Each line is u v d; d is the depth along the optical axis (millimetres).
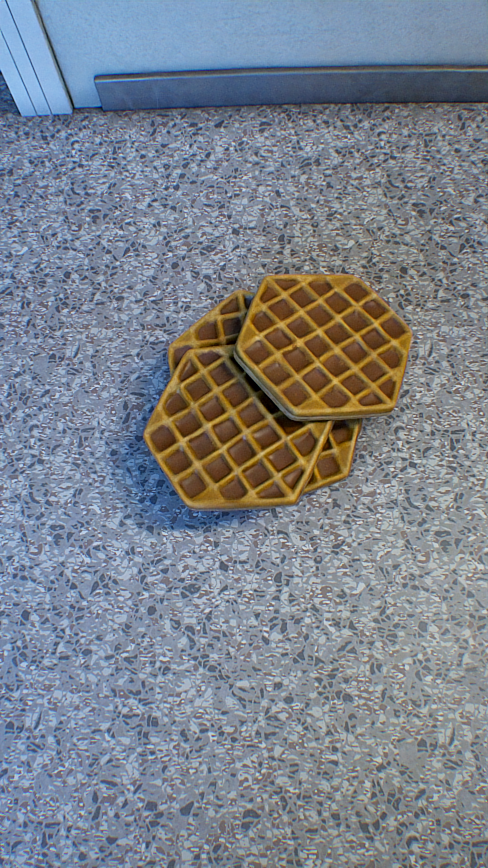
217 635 753
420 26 866
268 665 738
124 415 847
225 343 775
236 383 740
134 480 818
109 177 969
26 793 711
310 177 943
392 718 711
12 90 972
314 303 756
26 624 771
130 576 781
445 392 826
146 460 826
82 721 732
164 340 877
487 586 748
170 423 729
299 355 727
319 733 711
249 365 707
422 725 706
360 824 679
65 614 772
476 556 760
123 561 787
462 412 816
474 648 727
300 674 733
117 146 987
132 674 745
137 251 924
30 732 732
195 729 722
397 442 810
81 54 926
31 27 871
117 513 807
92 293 908
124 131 996
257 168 955
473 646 728
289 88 959
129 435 838
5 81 1050
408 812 679
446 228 901
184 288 900
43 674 752
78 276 918
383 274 885
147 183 961
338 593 758
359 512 786
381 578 760
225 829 687
